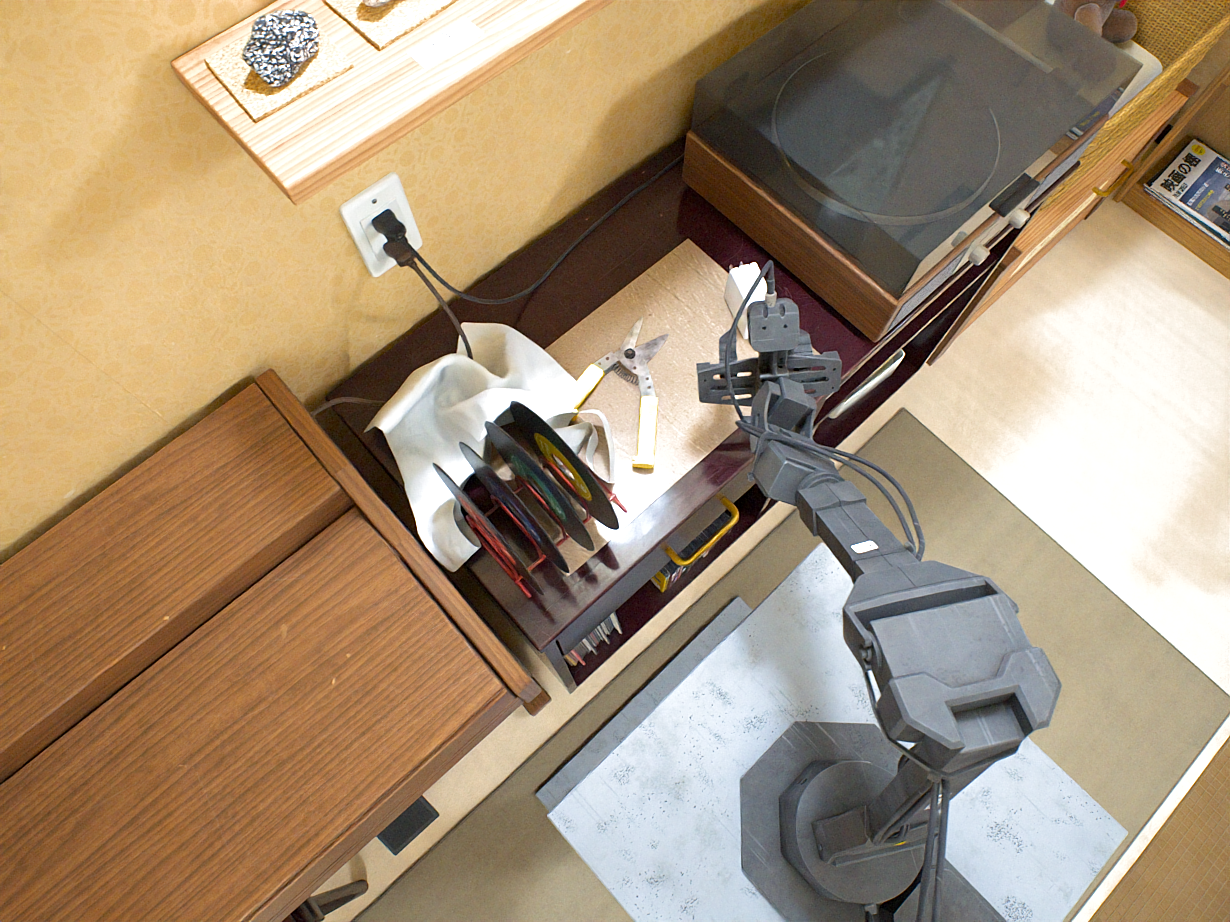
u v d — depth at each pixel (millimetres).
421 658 787
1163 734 1508
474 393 916
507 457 864
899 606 521
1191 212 1860
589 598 881
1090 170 1506
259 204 720
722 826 823
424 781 828
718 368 837
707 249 1055
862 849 654
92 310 675
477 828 1456
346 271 866
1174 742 1503
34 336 653
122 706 770
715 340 1001
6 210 565
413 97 553
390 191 813
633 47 934
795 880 796
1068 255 1933
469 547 873
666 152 1118
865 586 535
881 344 1002
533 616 873
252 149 537
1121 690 1540
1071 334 1849
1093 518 1679
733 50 1089
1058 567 1634
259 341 848
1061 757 1495
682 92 1076
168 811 734
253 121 546
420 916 1402
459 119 820
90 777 745
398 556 839
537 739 1519
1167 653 1566
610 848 816
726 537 1537
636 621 1477
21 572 774
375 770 748
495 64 575
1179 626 1591
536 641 863
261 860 719
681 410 964
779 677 880
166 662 786
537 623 871
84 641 749
